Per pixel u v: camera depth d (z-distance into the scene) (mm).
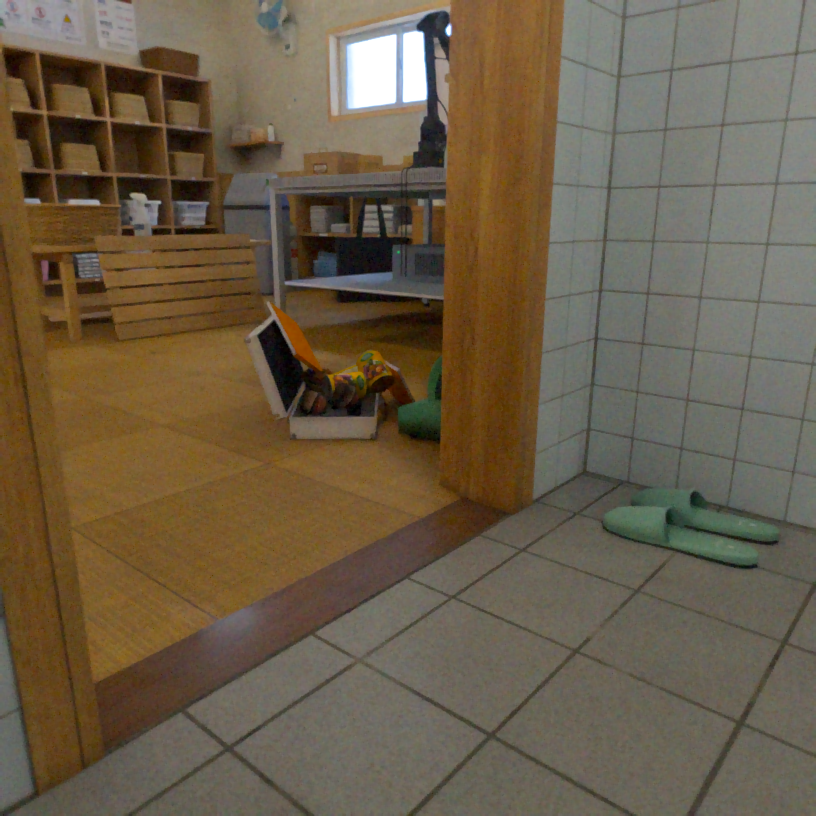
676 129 1246
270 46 5655
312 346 2988
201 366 2580
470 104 1194
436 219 4391
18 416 581
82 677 673
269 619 957
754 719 768
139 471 1512
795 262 1166
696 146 1229
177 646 896
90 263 4984
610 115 1298
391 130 5024
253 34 5756
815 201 1129
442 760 709
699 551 1128
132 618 958
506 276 1197
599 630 935
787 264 1174
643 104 1273
